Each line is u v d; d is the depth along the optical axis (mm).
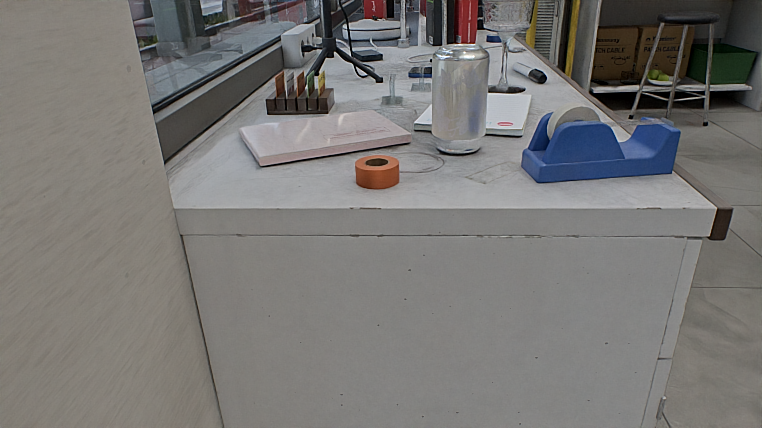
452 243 528
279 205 530
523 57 1256
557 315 556
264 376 621
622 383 589
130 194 451
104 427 414
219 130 780
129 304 450
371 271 549
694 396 1229
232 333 597
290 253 546
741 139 2867
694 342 1398
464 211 513
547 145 586
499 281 544
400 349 590
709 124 3130
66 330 370
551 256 527
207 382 614
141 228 469
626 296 541
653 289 535
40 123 344
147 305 479
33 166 338
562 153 547
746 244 1851
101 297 410
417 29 1825
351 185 572
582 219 508
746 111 3351
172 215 528
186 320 559
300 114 848
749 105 3438
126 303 445
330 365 607
